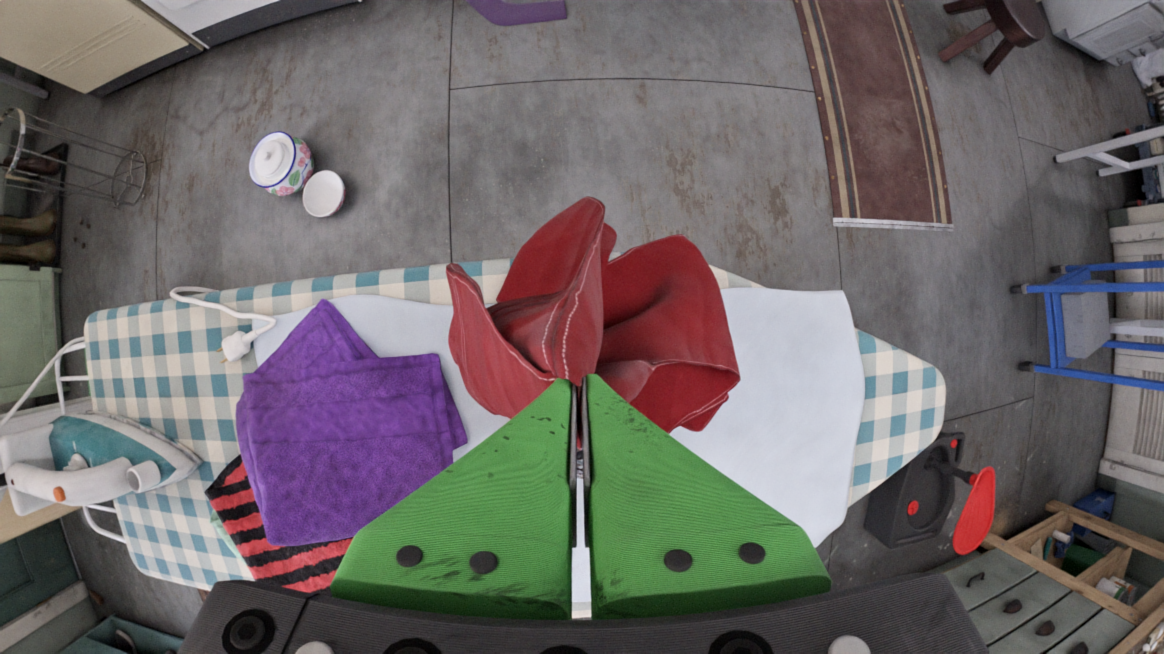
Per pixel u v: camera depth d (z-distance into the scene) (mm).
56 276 1096
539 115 1241
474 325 223
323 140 1195
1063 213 1416
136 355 367
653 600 58
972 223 1367
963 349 1389
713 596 59
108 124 1096
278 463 320
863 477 433
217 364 377
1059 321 1192
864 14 1288
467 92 1221
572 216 385
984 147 1358
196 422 378
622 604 59
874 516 1334
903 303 1356
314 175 1132
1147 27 922
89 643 954
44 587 953
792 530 68
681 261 393
